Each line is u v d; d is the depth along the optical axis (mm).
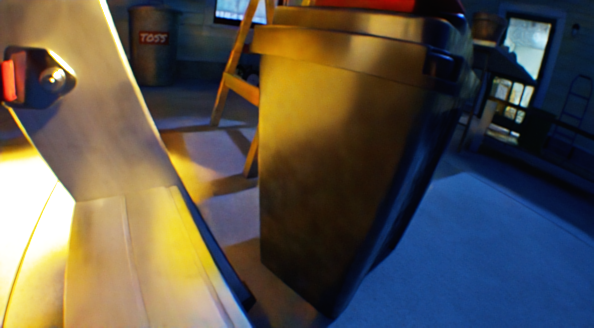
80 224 145
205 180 772
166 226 165
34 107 119
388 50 205
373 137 257
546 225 828
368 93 246
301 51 267
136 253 137
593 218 967
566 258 627
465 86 252
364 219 296
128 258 134
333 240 343
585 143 2516
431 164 502
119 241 142
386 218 286
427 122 228
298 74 299
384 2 251
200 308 116
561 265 592
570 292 482
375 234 297
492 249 651
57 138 140
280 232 425
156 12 1685
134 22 1688
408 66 197
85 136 152
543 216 905
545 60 2873
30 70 110
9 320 243
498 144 2240
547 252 654
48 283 334
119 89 155
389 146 248
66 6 111
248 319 118
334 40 237
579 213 999
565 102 2545
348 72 254
